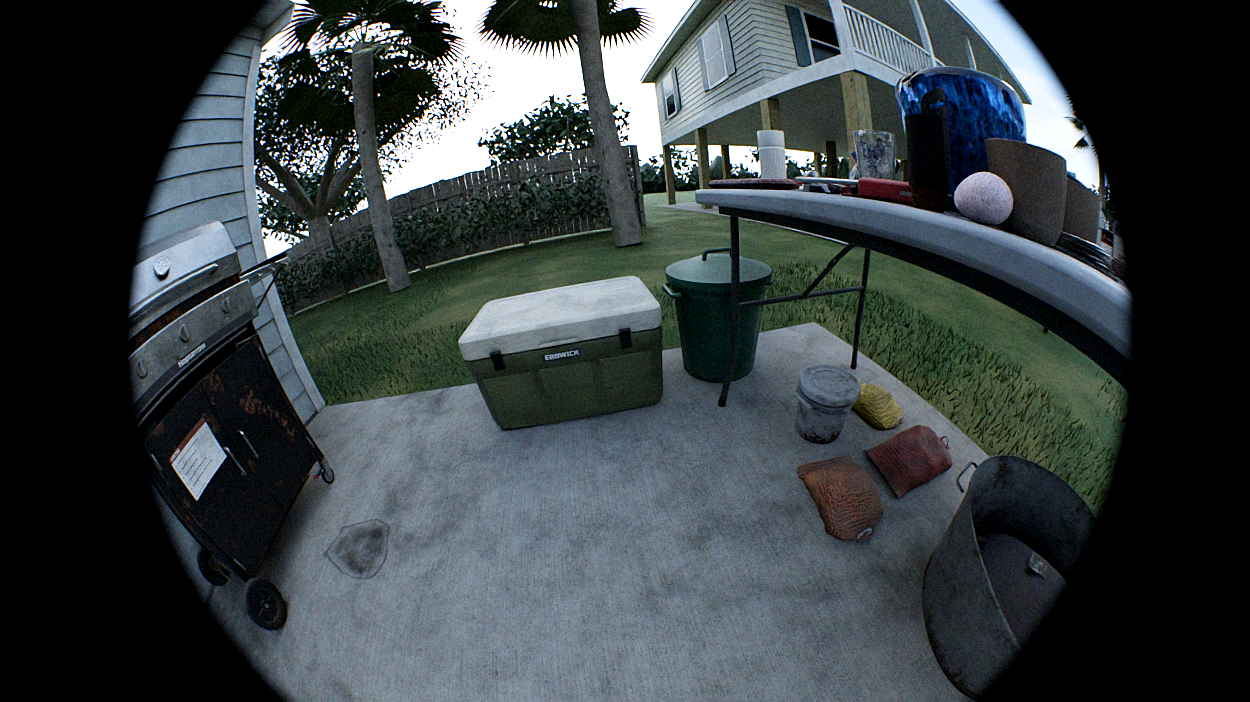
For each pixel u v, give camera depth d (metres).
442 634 0.433
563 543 0.697
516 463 0.967
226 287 0.417
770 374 1.258
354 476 0.877
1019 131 0.125
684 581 0.577
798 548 0.591
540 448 1.027
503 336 0.933
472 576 0.595
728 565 0.595
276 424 0.598
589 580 0.600
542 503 0.818
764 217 0.642
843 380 0.845
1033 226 0.126
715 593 0.538
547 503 0.818
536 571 0.622
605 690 0.355
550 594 0.566
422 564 0.604
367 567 0.552
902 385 1.023
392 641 0.375
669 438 1.014
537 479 0.902
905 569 0.431
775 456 0.872
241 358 0.478
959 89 0.164
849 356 1.282
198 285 0.285
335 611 0.383
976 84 0.136
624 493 0.834
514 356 0.969
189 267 0.238
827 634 0.377
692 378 1.308
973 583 0.199
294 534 0.561
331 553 0.553
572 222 6.141
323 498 0.748
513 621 0.496
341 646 0.295
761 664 0.363
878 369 1.153
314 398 1.257
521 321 1.008
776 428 0.977
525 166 5.466
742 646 0.411
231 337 0.435
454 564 0.621
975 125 0.176
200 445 0.242
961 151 0.220
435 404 1.311
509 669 0.385
